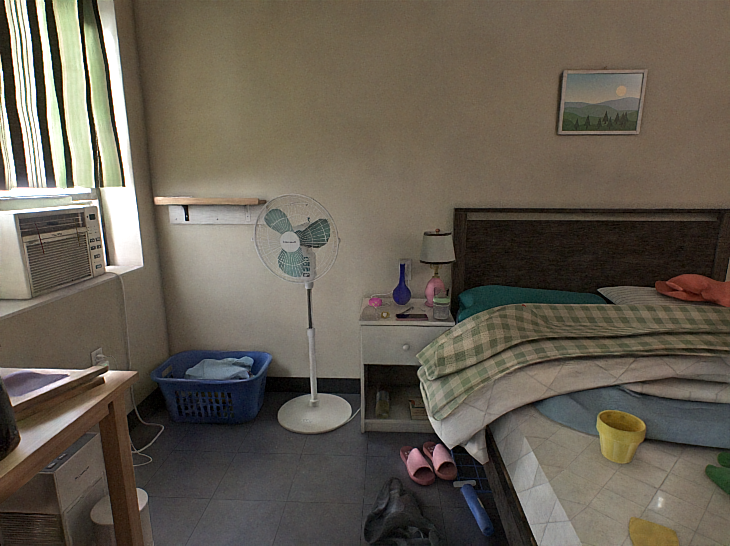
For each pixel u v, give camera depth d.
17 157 1.655
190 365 2.544
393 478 1.661
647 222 2.250
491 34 2.142
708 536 0.839
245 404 2.246
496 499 1.404
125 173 2.209
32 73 1.651
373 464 1.955
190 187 2.379
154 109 2.298
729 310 1.613
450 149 2.270
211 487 1.810
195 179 2.368
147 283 2.353
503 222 2.285
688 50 2.116
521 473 1.229
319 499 1.742
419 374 1.581
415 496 1.758
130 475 1.202
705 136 2.196
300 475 1.883
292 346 2.554
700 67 2.129
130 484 1.202
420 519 1.474
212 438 2.152
